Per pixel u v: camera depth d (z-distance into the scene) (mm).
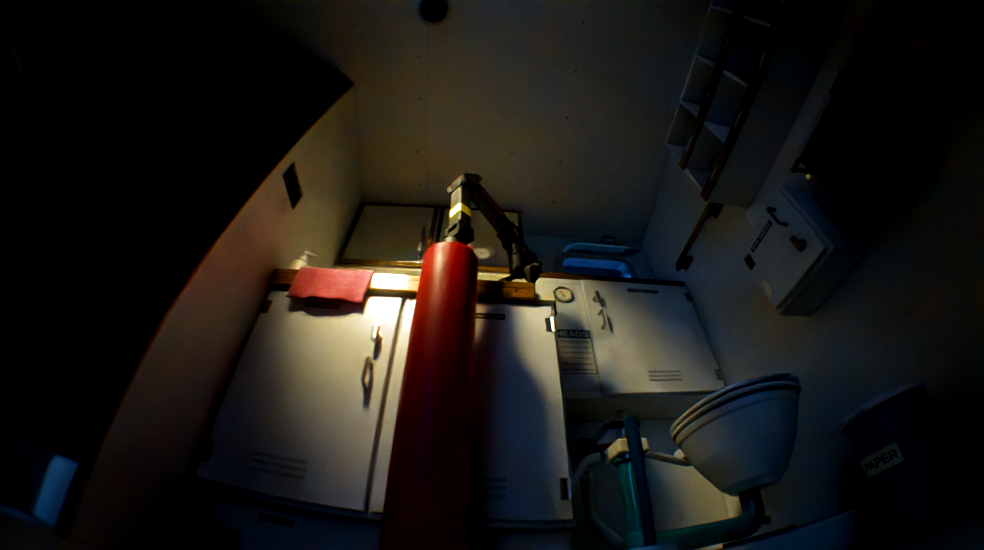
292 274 1074
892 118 569
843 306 767
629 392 1236
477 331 1012
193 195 1589
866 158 603
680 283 1660
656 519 1118
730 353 1277
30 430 666
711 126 1151
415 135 1777
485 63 1550
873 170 590
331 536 682
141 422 522
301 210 1245
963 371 404
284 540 656
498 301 1113
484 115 1717
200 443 702
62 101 724
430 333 726
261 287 1011
